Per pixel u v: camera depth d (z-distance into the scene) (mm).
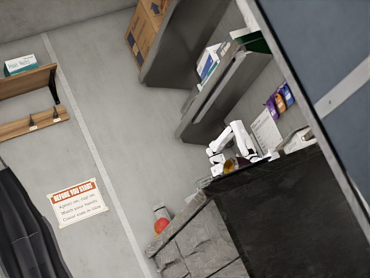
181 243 2695
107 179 3205
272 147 3016
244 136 2831
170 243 2820
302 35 1327
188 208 2423
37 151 3176
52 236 2986
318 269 2257
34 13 3205
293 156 2368
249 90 3039
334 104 1304
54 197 3124
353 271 2282
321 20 1266
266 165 2335
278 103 2809
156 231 2897
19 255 2946
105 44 3424
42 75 3150
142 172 3254
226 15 3002
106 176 3208
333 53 1265
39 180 3135
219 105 3210
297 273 2237
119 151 3262
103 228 3129
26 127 3186
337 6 1218
